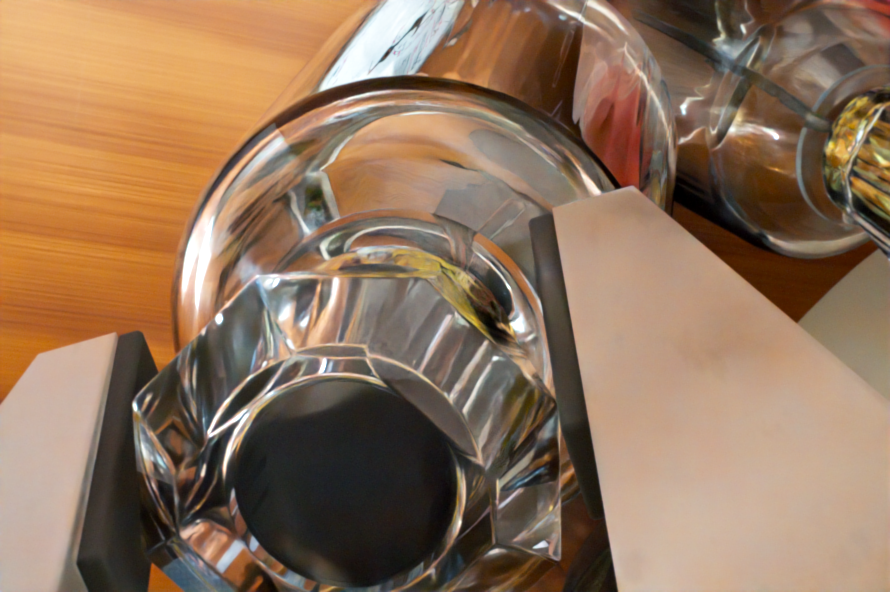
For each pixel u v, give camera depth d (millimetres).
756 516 134
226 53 373
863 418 140
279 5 374
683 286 162
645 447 144
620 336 158
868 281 381
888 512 130
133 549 163
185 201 378
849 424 140
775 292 438
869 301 377
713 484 138
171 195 376
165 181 375
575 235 175
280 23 375
